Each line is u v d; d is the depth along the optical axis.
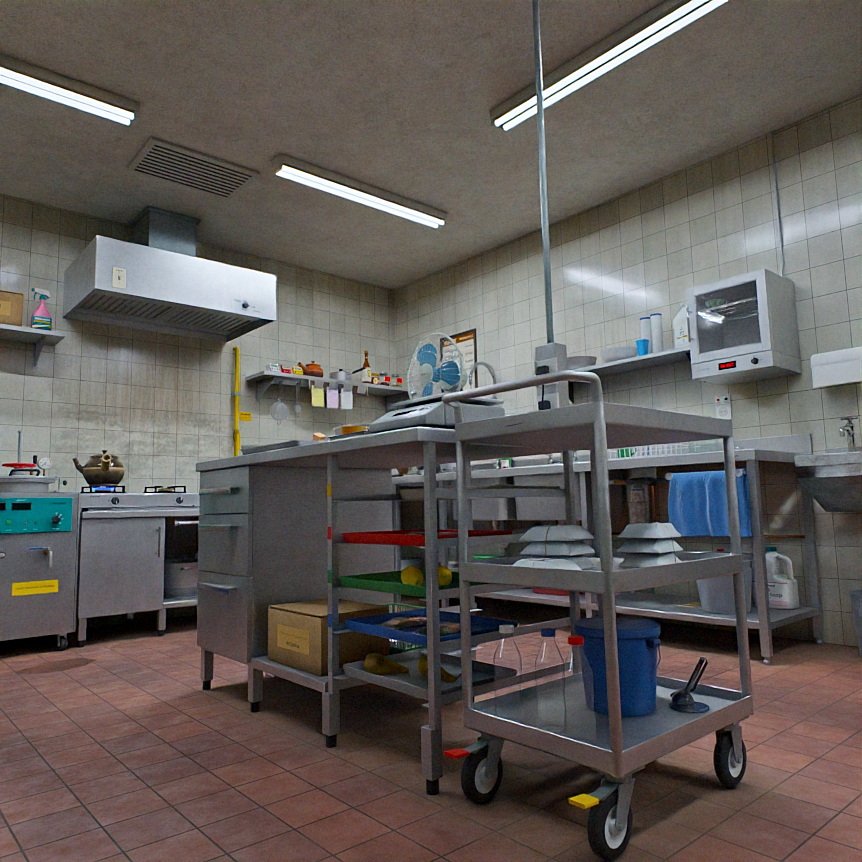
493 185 4.092
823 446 3.292
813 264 3.377
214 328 4.731
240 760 1.870
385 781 1.704
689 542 3.780
